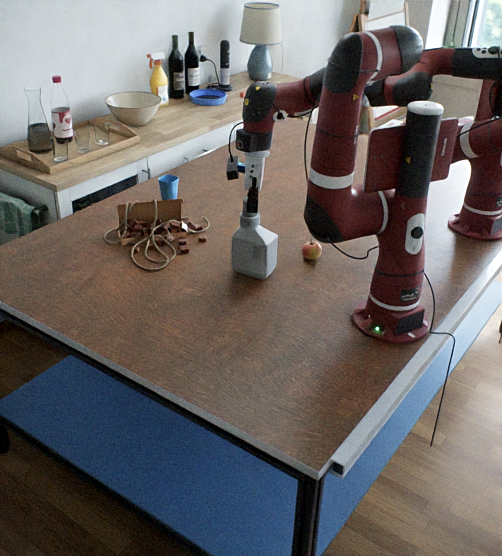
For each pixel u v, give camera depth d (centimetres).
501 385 278.5
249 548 181.2
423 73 188.2
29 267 203.1
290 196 253.3
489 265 214.0
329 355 171.2
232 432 149.5
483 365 289.4
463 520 219.6
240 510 191.8
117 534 210.7
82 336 174.6
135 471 202.8
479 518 220.5
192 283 198.4
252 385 160.3
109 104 296.7
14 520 213.9
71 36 278.0
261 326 181.0
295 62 420.9
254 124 179.1
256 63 356.1
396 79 190.3
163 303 188.9
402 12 412.5
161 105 318.4
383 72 147.4
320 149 153.4
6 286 193.7
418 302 177.9
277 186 260.8
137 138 276.1
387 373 165.8
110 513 217.4
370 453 212.2
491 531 216.3
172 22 322.4
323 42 440.0
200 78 352.6
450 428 255.9
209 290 195.4
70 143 272.4
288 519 189.7
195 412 154.6
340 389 160.1
